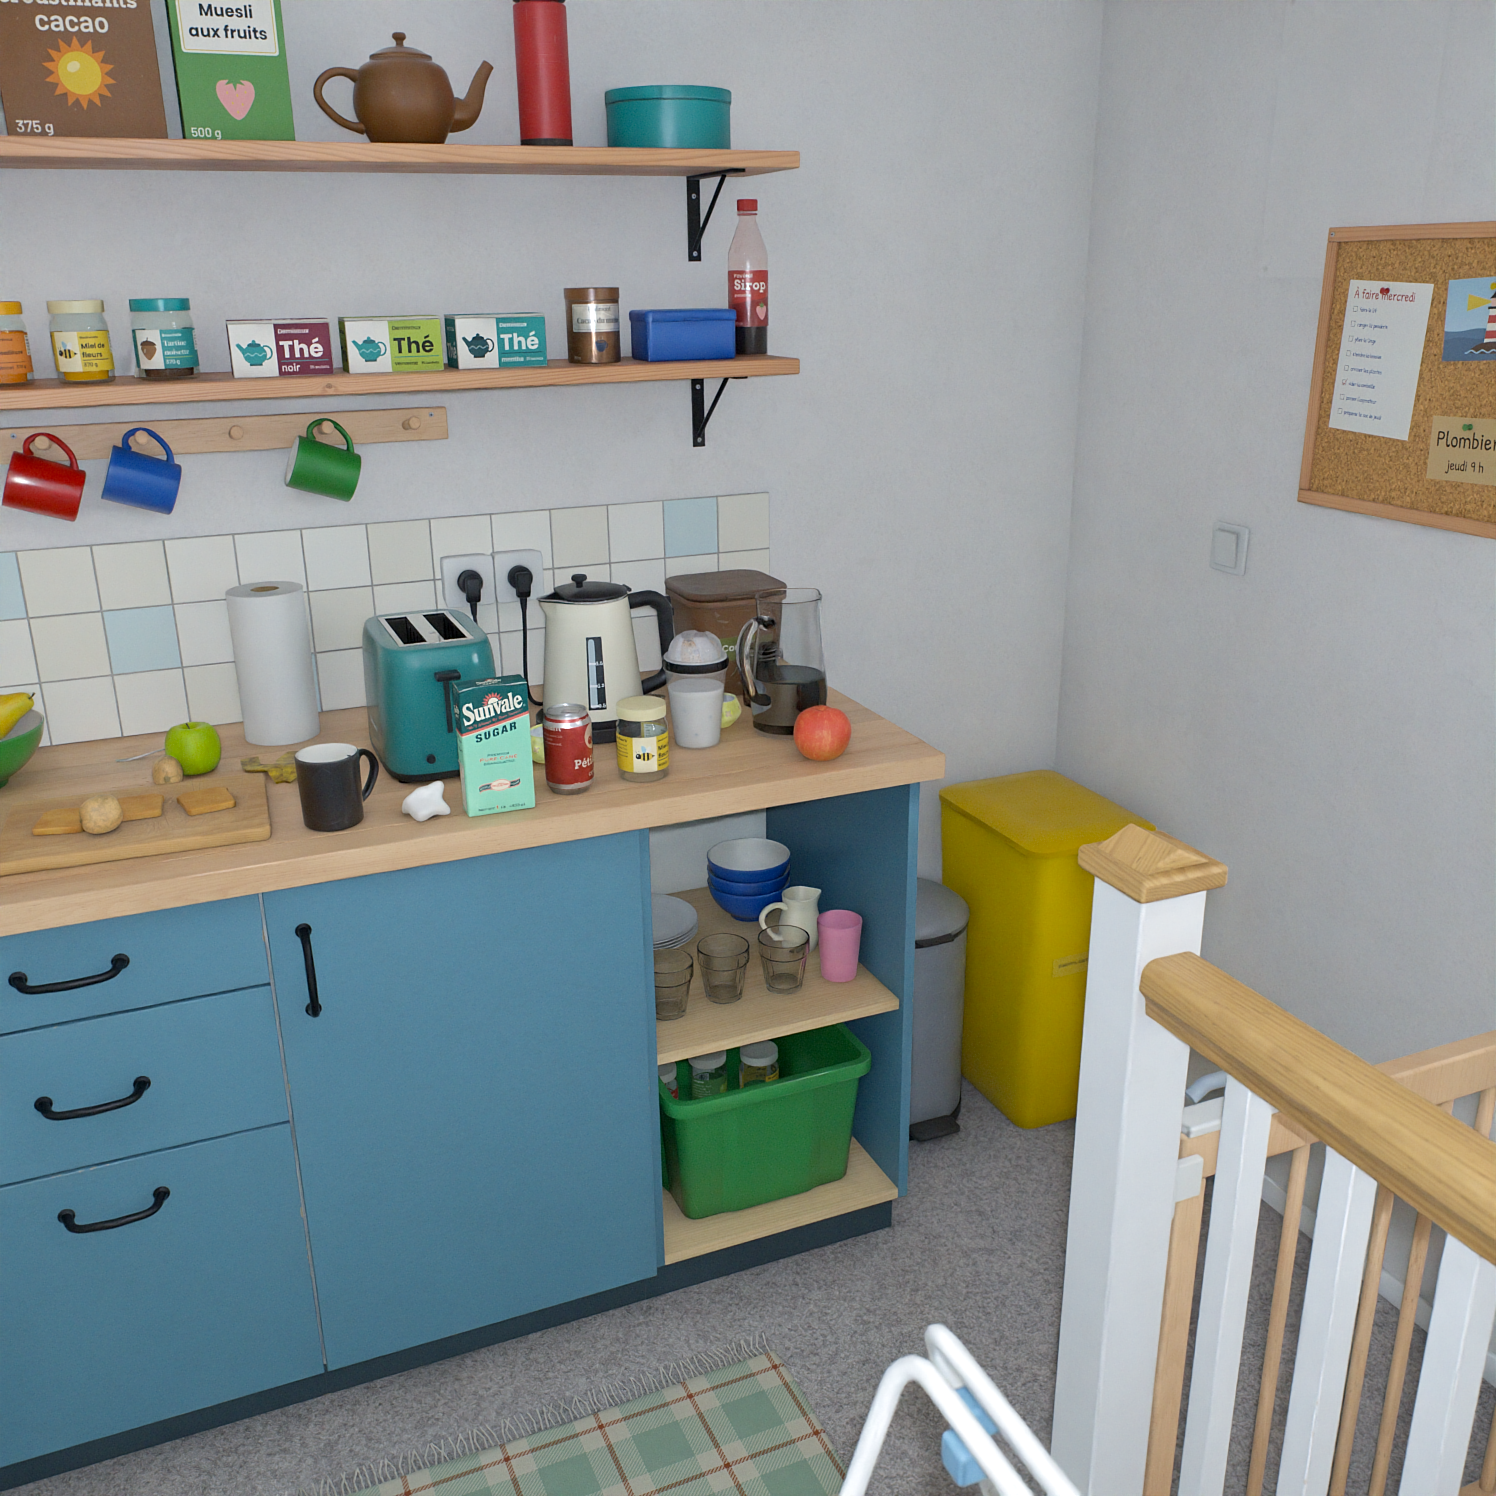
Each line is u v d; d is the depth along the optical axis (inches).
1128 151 95.81
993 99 95.00
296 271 81.35
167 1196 70.76
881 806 86.05
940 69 92.90
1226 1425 49.42
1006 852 100.03
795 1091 86.99
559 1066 77.71
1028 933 99.39
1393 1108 39.31
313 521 85.88
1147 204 94.79
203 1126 70.57
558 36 77.80
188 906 66.95
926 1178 100.00
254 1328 75.14
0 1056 65.60
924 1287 89.35
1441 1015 81.28
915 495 101.76
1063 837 97.95
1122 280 98.24
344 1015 71.77
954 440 101.67
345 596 87.64
